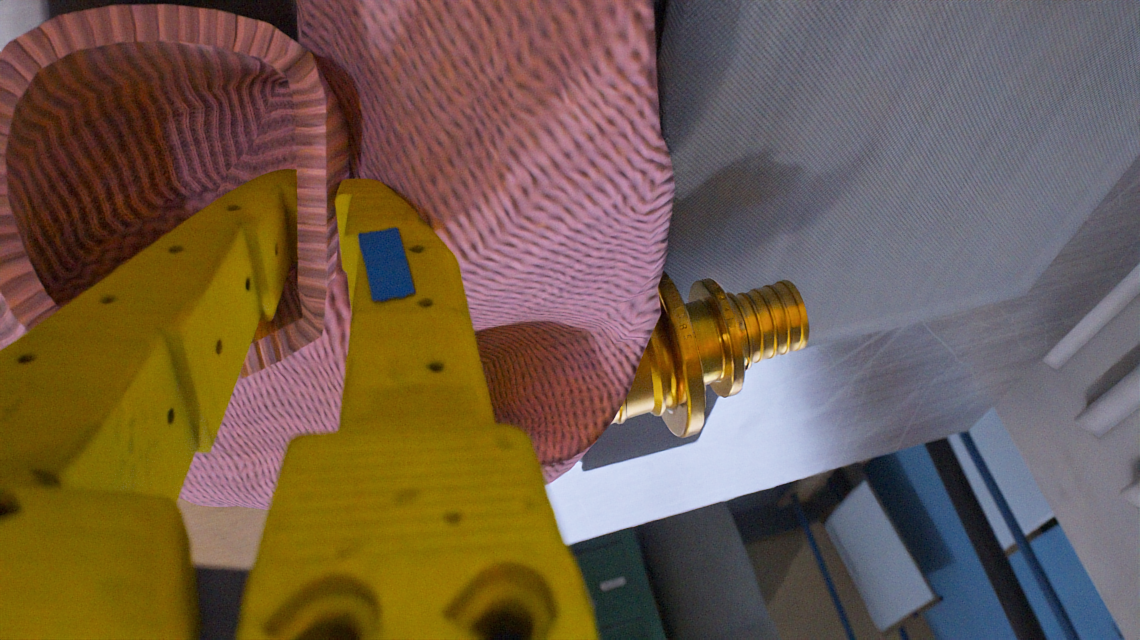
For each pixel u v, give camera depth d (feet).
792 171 0.554
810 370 0.907
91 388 0.244
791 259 0.646
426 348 0.269
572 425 0.482
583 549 8.344
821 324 0.753
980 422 7.218
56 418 0.232
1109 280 0.948
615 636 7.920
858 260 0.678
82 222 0.392
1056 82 0.564
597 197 0.336
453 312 0.285
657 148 0.327
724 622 8.986
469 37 0.316
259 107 0.394
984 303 0.823
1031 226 0.719
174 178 0.403
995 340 0.996
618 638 7.912
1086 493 1.141
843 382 0.963
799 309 0.570
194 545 0.776
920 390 1.061
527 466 0.182
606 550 8.343
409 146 0.357
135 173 0.393
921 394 1.074
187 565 0.171
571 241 0.360
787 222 0.602
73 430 0.229
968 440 6.813
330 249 0.366
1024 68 0.547
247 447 0.509
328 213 0.357
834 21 0.454
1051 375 1.166
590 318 0.448
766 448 1.068
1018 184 0.654
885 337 0.894
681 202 0.546
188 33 0.313
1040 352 1.077
